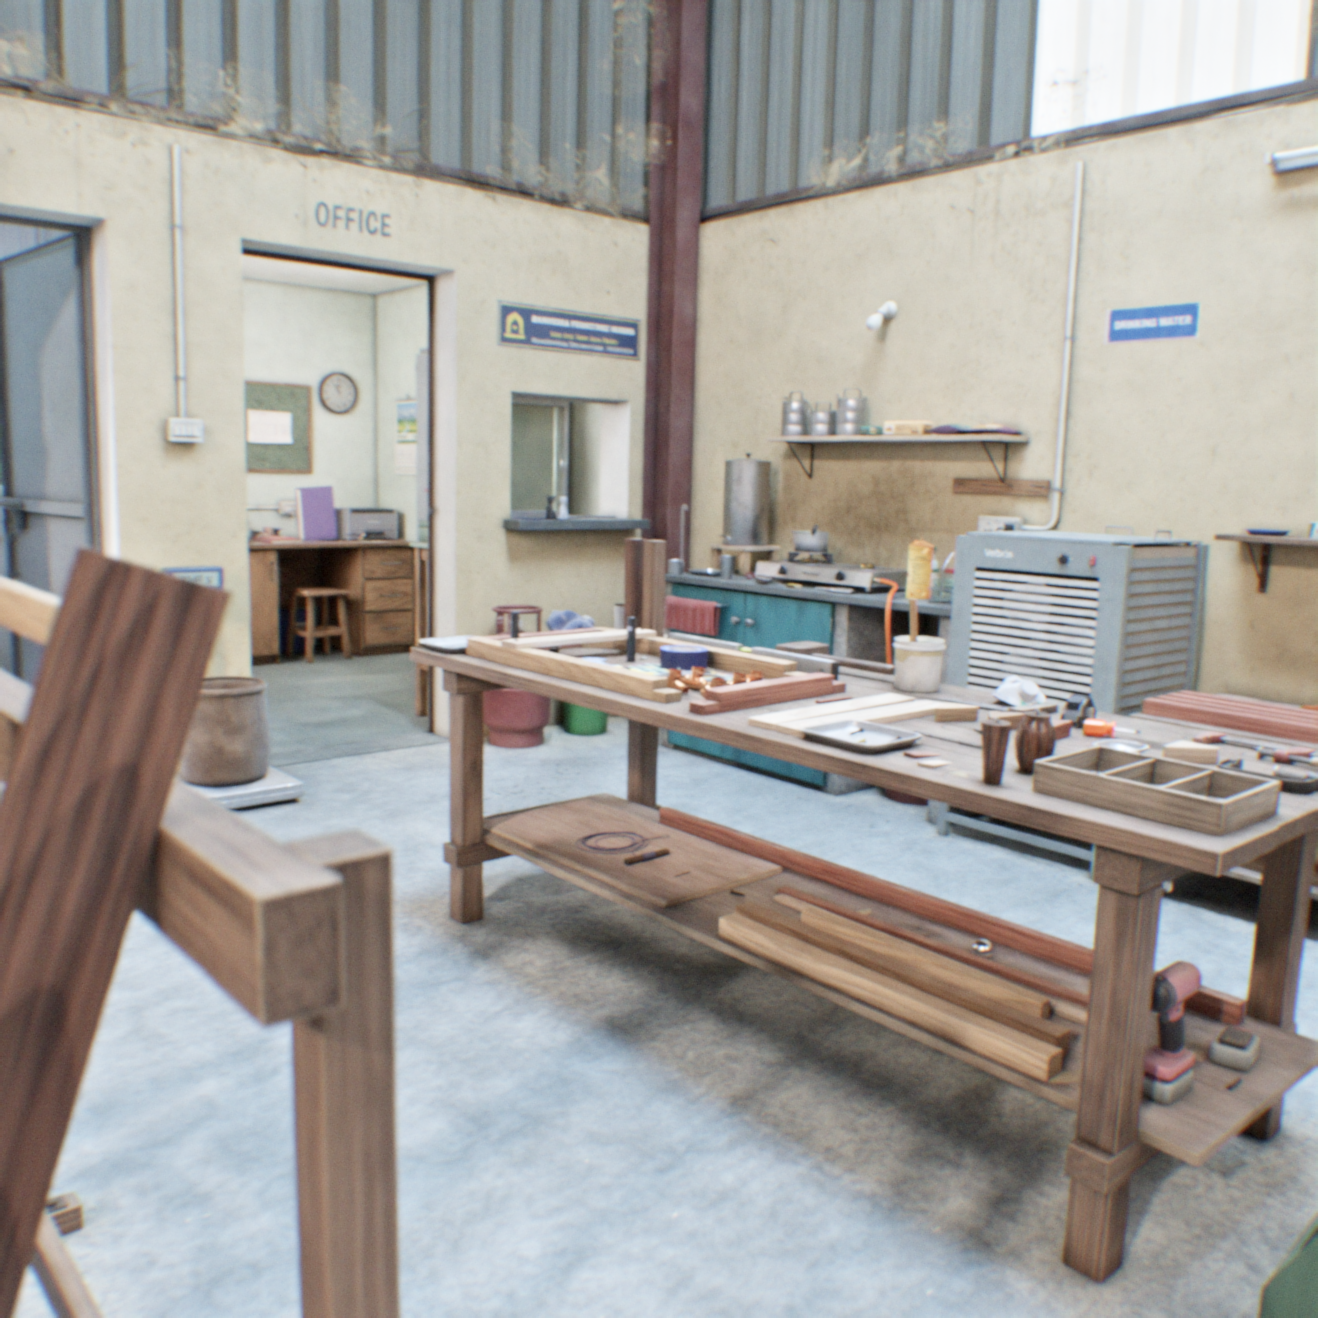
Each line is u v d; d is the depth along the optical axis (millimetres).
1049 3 4307
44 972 630
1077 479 4284
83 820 634
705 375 5725
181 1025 2563
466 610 5334
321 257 4809
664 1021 2655
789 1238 1895
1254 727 3269
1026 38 4391
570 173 5501
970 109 4602
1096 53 4188
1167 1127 1809
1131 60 4116
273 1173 2030
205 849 625
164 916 671
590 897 3430
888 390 4899
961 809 4284
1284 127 3639
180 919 649
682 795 4567
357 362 8149
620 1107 2284
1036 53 4397
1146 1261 1851
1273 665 3808
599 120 5568
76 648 620
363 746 5212
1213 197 3826
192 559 4491
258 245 4573
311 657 7440
